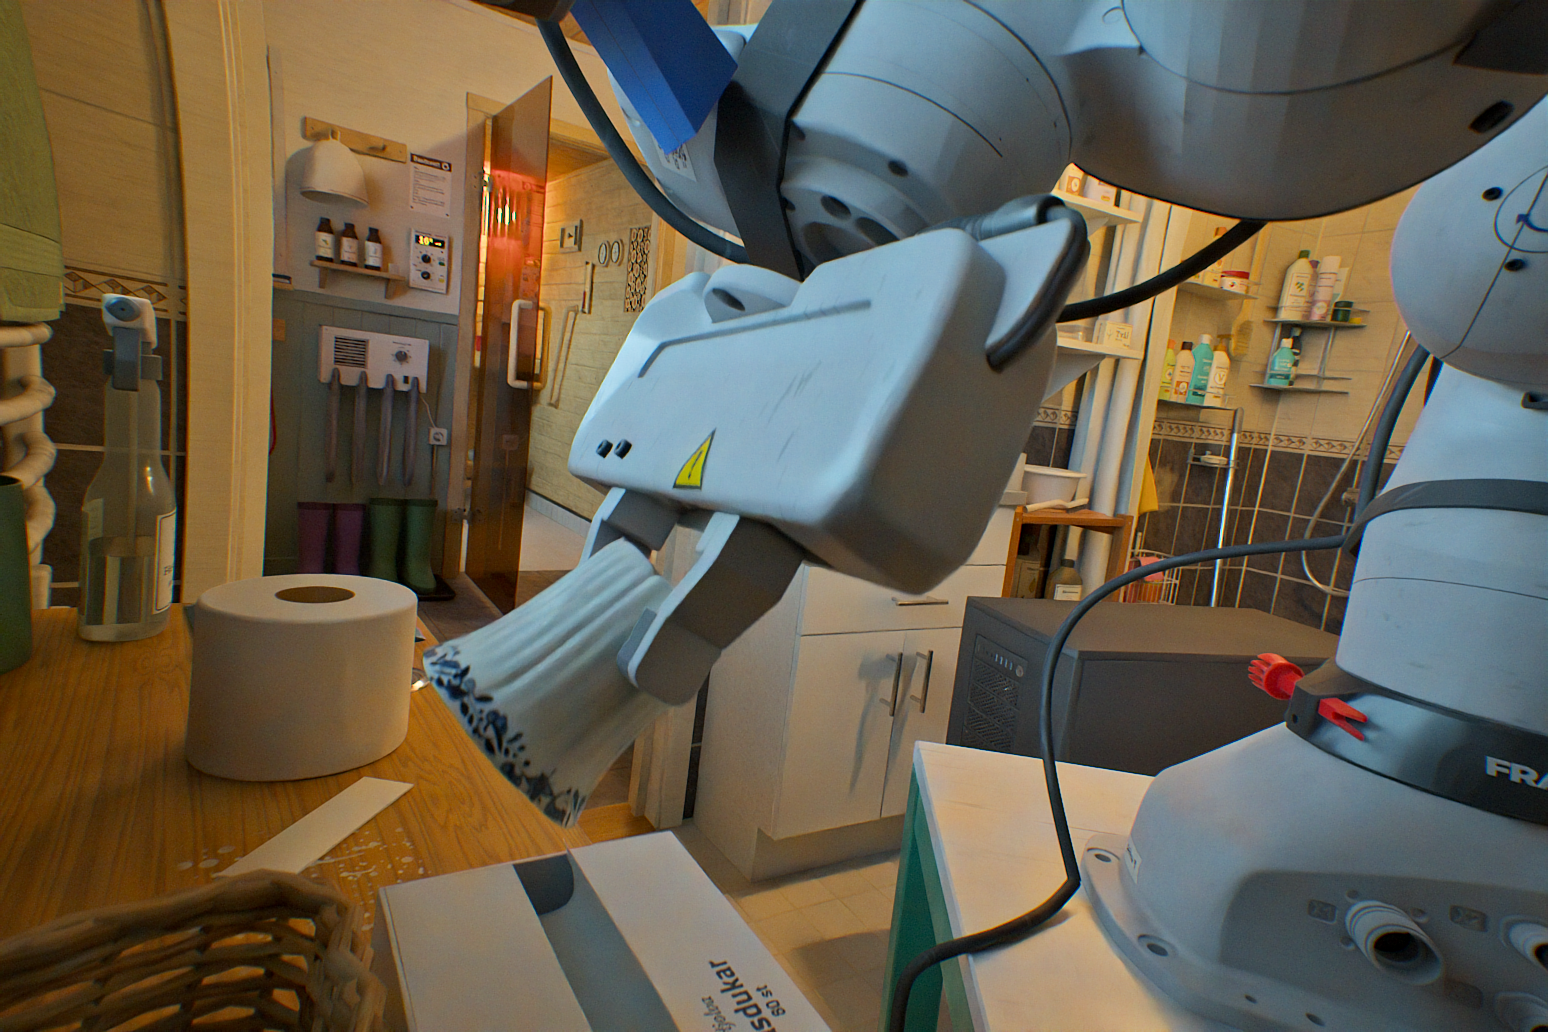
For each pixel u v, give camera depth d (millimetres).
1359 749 433
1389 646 438
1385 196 258
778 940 1711
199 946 323
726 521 217
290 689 546
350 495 3743
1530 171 347
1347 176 248
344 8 3468
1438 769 414
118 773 555
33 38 1331
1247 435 3005
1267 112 234
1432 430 479
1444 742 415
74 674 691
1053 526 2595
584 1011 329
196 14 1385
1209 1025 406
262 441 1624
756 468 200
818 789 1855
